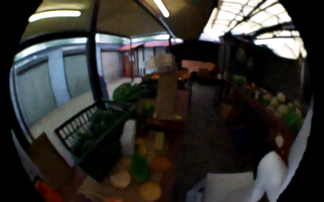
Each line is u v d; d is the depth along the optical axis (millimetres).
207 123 1898
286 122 253
